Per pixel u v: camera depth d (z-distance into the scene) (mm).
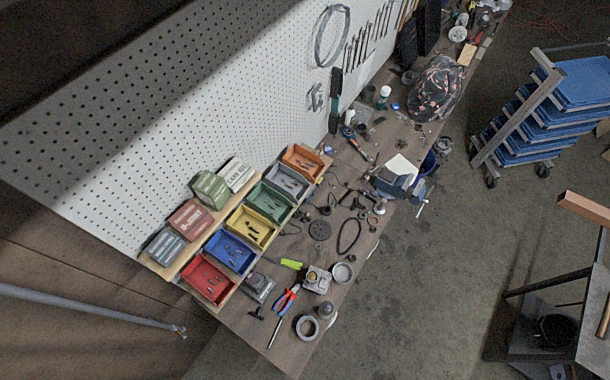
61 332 869
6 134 486
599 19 4484
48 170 573
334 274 1630
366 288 2524
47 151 554
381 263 2630
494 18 2800
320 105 1521
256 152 1284
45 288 741
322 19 1180
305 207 1828
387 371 2241
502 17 2830
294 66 1182
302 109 1470
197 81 792
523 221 2861
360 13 1473
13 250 623
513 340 2134
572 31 4305
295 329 1504
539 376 2033
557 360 1634
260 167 1399
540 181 3083
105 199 725
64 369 969
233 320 1516
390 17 1943
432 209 2895
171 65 689
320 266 1659
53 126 541
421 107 2082
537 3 4627
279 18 942
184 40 684
